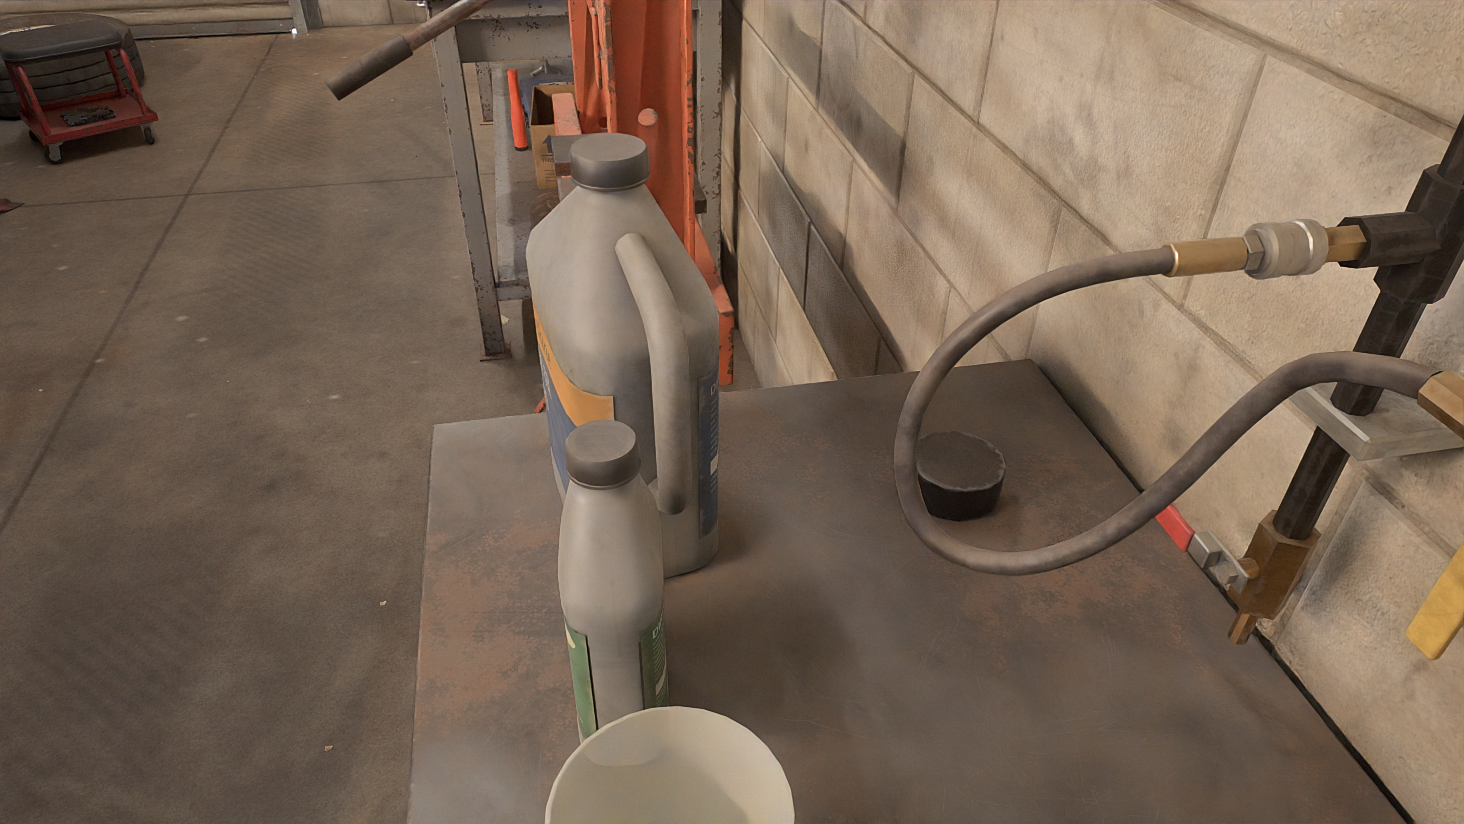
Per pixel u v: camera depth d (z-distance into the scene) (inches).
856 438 35.13
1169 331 31.20
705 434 26.91
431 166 138.31
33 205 126.88
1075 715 25.79
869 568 29.99
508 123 128.52
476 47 83.32
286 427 90.05
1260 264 18.03
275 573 75.42
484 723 25.40
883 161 55.00
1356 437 20.61
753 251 92.13
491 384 95.86
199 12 184.11
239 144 144.03
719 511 31.97
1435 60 21.00
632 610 21.01
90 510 80.87
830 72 62.72
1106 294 34.49
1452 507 21.86
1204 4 27.87
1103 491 32.96
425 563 29.99
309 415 91.55
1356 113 23.22
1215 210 28.60
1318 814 23.60
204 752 62.85
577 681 22.74
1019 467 33.93
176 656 68.96
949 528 31.44
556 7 81.27
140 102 140.56
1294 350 26.02
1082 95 34.52
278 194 130.34
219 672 67.89
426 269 114.30
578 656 22.04
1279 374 15.56
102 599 73.12
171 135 146.56
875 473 33.59
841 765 24.53
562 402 26.89
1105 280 17.65
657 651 22.46
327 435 89.17
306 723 64.67
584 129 67.79
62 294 108.84
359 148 143.29
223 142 144.58
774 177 80.61
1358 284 23.72
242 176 134.88
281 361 98.69
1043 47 36.75
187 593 73.69
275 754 62.79
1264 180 26.40
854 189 60.73
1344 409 21.05
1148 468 33.16
